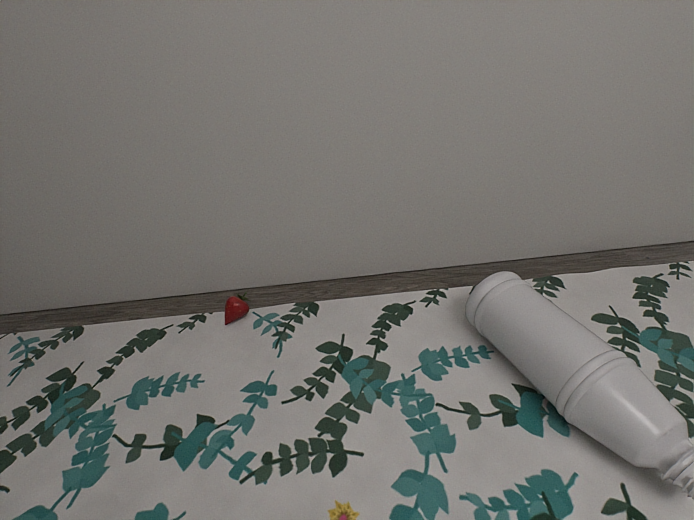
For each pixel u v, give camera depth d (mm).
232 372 378
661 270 438
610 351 276
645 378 263
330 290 469
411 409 325
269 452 305
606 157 409
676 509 248
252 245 452
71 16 317
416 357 370
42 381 393
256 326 429
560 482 268
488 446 293
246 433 322
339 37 334
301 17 324
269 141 383
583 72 360
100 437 333
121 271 465
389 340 392
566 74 360
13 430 348
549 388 289
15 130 366
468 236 459
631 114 384
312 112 369
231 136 379
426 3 323
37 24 319
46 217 419
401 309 428
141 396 365
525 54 349
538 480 270
